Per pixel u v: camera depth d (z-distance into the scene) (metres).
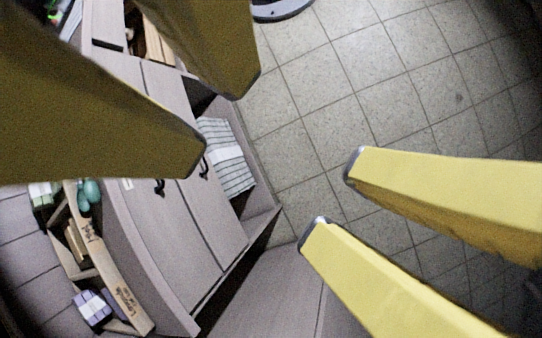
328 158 1.108
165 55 0.666
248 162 1.059
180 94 0.633
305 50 1.053
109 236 0.292
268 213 1.026
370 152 0.071
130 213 0.329
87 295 0.284
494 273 1.063
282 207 1.172
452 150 1.021
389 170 0.060
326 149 1.104
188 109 0.654
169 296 0.304
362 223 1.129
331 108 1.076
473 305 1.109
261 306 0.650
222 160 0.853
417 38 0.971
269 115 1.118
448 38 0.945
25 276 0.151
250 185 1.008
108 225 0.288
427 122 1.023
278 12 0.997
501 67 0.916
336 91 1.062
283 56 1.070
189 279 0.398
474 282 1.089
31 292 0.148
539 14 0.710
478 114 0.976
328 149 1.103
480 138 0.990
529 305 1.045
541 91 0.882
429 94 1.003
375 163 0.066
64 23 0.261
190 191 0.534
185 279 0.387
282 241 1.200
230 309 0.679
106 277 0.267
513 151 0.966
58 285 0.246
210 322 0.618
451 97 0.988
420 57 0.984
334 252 0.057
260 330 0.523
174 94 0.601
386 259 0.054
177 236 0.426
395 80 1.018
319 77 1.063
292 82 1.082
